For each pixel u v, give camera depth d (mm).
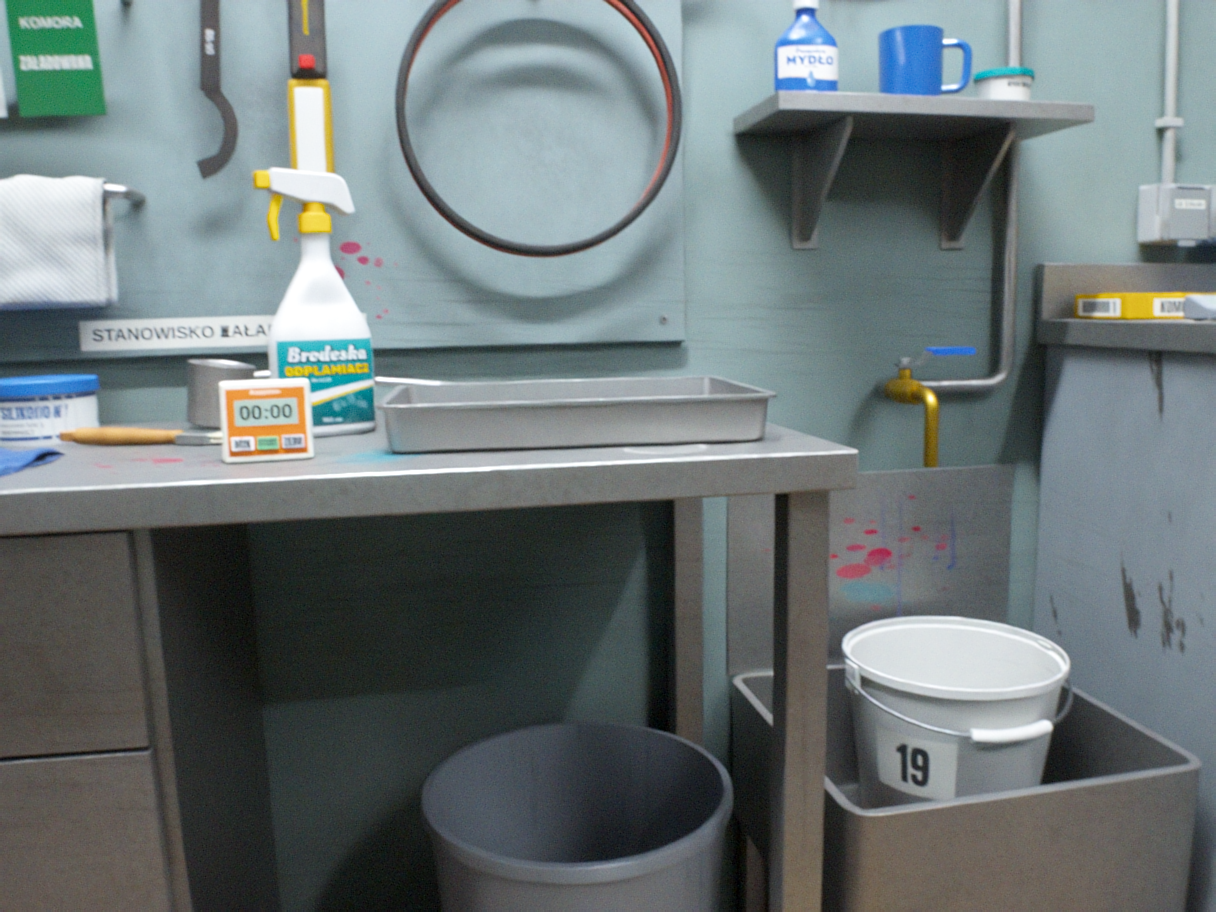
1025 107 1180
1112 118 1388
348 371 1012
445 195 1219
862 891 1010
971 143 1296
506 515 1307
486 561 1311
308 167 1120
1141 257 1428
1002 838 1029
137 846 806
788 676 899
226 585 1086
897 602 1429
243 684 1152
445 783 1128
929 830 1010
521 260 1248
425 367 1260
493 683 1337
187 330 1185
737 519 1364
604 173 1251
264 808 1238
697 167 1288
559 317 1267
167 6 1128
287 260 1195
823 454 842
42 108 1074
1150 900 1081
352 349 1012
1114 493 1273
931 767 1172
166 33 1132
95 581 770
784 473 837
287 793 1306
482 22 1197
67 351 1163
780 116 1166
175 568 867
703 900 1005
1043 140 1373
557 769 1241
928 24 1317
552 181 1240
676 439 892
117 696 786
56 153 1129
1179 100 1404
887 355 1375
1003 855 1033
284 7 1152
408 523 1285
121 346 1173
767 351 1341
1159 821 1067
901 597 1429
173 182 1158
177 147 1153
